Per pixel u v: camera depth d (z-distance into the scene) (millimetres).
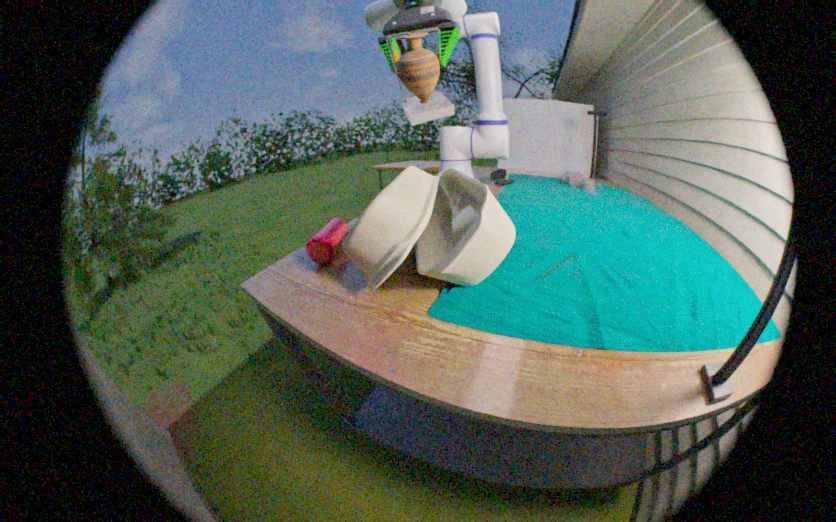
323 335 242
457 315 270
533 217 590
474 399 165
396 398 738
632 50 724
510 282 325
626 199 826
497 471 433
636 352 164
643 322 198
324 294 319
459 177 428
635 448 304
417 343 233
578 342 203
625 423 99
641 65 695
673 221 525
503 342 224
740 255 197
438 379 189
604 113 1129
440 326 256
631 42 677
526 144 2238
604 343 189
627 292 259
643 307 222
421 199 337
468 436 575
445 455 514
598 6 529
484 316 264
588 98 2258
